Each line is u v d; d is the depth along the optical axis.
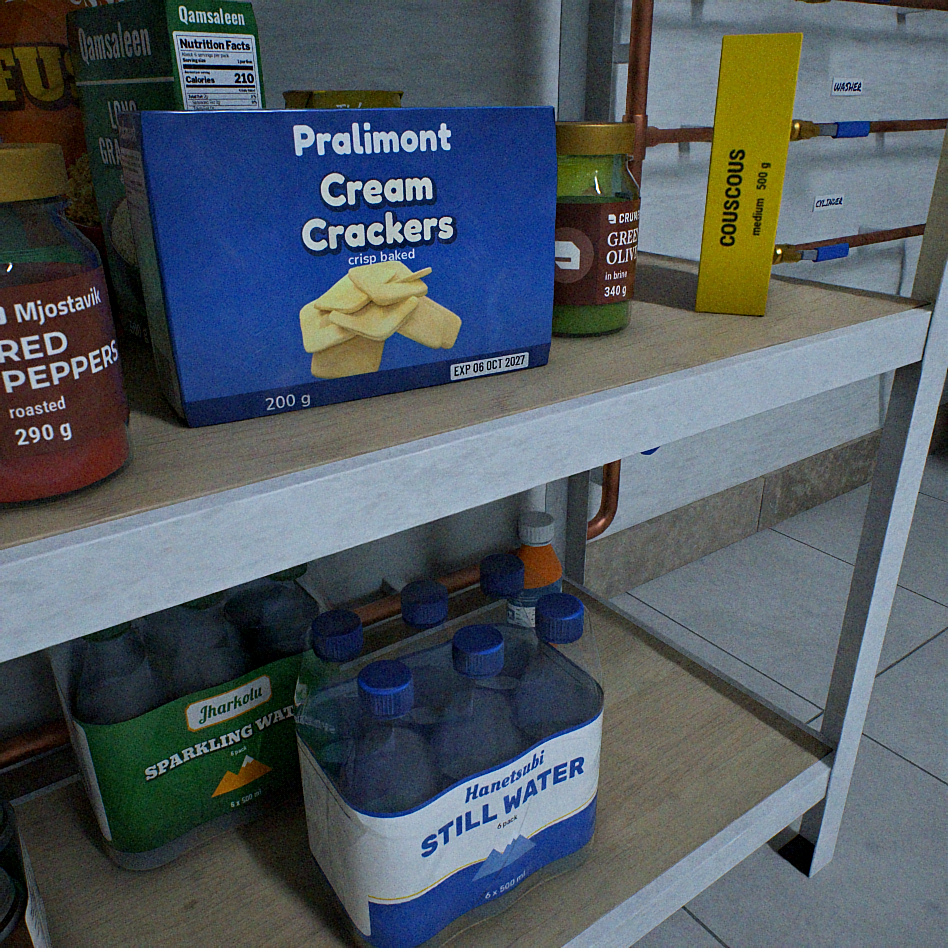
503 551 1.039
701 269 0.530
